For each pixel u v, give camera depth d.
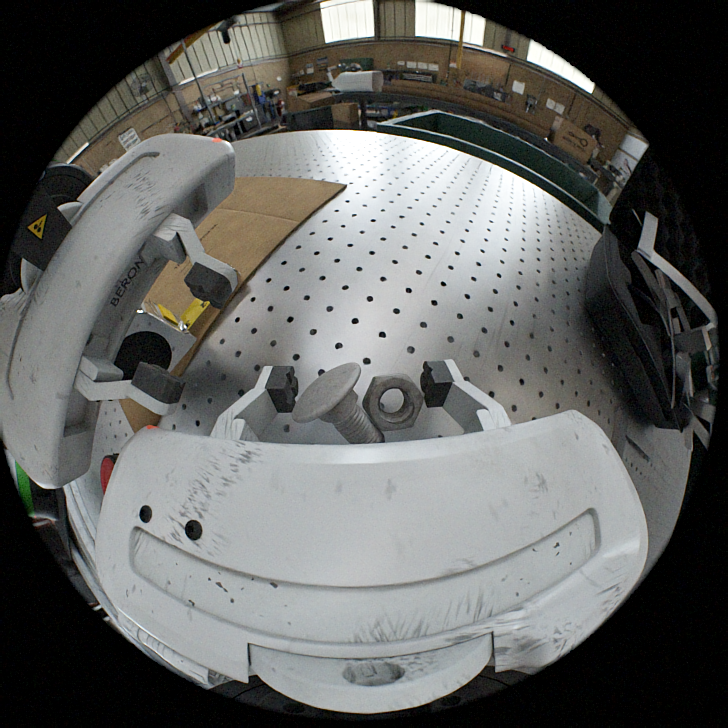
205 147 0.058
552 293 0.171
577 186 0.385
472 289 0.175
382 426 0.098
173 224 0.059
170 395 0.059
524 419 0.136
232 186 0.090
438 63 1.661
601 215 0.322
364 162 0.270
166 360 0.148
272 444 0.058
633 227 0.099
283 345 0.168
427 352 0.159
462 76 1.331
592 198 0.361
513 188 0.245
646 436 0.098
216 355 0.170
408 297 0.175
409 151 0.287
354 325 0.170
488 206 0.220
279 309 0.180
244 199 0.251
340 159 0.280
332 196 0.230
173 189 0.052
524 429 0.055
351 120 0.854
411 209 0.216
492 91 0.720
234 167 0.077
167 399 0.058
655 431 0.093
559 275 0.179
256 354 0.168
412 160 0.270
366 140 0.318
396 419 0.099
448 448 0.054
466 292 0.174
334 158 0.284
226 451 0.053
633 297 0.142
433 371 0.092
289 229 0.210
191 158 0.055
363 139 0.322
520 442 0.051
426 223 0.206
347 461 0.052
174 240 0.061
